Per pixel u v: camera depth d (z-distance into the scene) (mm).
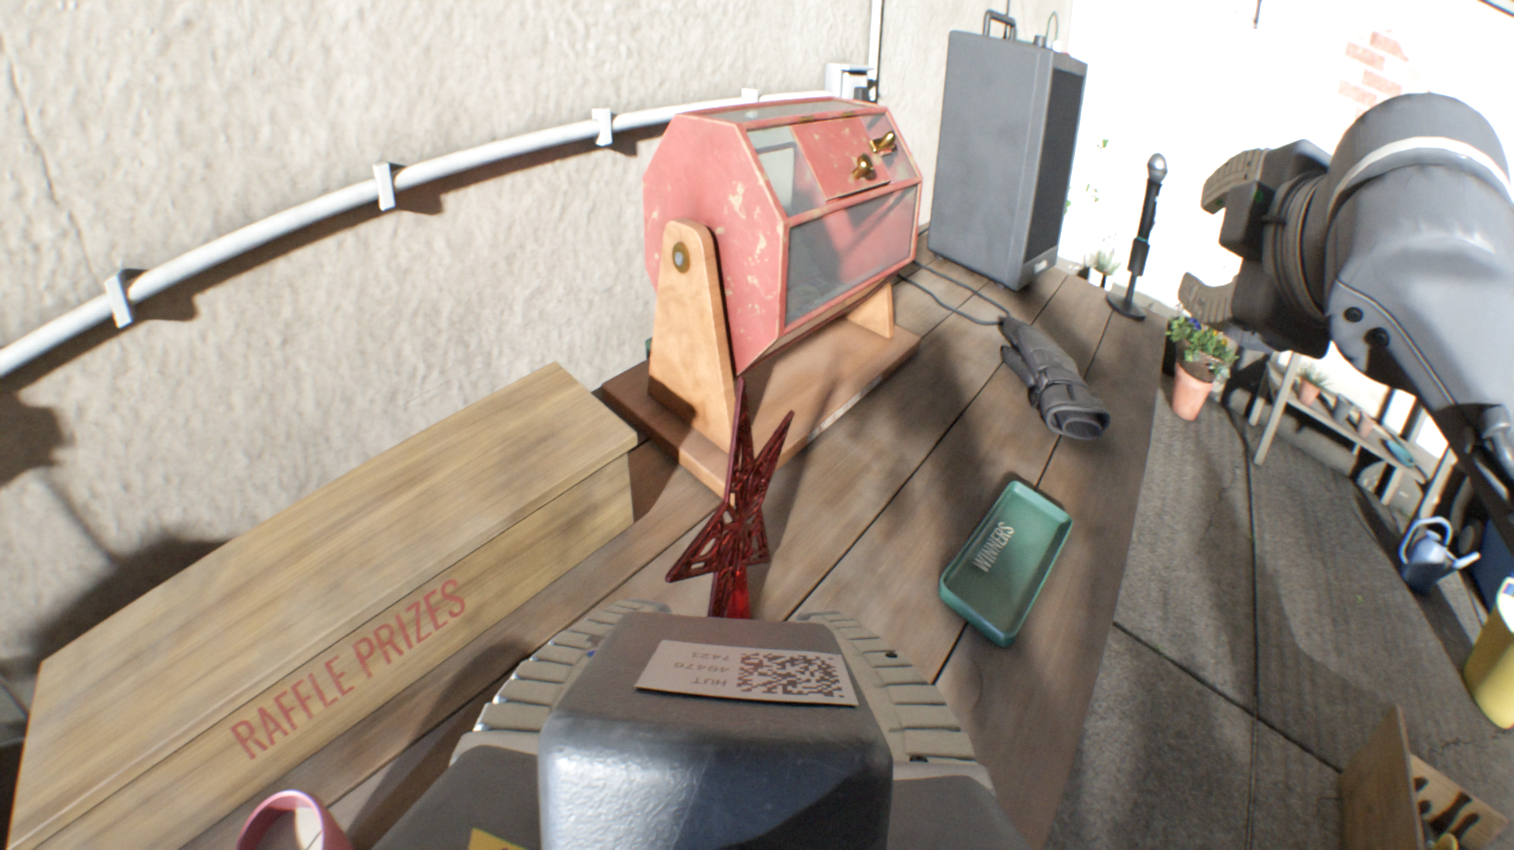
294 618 322
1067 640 469
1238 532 1650
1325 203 162
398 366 599
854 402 758
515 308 710
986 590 515
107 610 349
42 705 199
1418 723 918
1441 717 900
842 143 634
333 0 412
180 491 408
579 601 498
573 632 147
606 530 532
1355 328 147
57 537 294
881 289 855
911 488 636
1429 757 830
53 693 210
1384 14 1268
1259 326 232
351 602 343
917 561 551
